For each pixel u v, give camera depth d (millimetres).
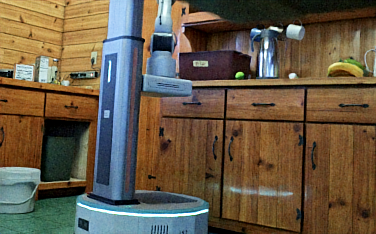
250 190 2547
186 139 2848
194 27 3271
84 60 4293
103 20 4191
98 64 4170
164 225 1935
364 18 2760
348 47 2800
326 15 2752
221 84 2718
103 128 2143
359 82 2237
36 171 3111
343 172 2252
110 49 2169
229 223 2628
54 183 3691
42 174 3742
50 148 3731
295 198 2386
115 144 2052
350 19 2810
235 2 408
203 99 2802
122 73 2076
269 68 2608
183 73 2967
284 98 2481
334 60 2844
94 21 4265
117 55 2112
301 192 2371
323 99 2351
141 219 1916
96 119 4053
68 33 4479
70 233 2558
